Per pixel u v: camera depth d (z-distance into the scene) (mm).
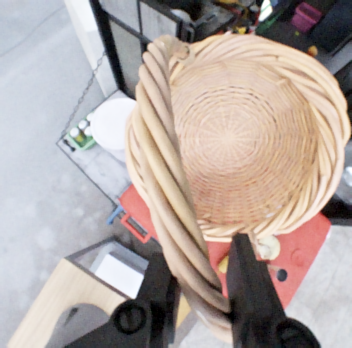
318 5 1617
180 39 638
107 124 898
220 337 69
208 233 296
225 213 340
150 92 66
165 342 51
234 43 194
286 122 302
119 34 853
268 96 303
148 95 68
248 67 243
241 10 840
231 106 353
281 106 292
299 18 1642
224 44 197
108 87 1436
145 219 586
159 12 577
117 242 1291
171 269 58
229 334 66
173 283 55
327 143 201
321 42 1656
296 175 275
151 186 57
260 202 320
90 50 1170
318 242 610
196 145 403
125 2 646
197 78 288
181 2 715
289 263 583
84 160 1180
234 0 810
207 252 60
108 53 996
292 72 195
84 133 1197
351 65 1425
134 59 951
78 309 575
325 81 174
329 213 745
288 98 257
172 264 58
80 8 991
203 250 59
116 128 897
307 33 1724
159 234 56
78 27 1302
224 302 60
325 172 212
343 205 685
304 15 1584
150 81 68
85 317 547
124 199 597
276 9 1373
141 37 758
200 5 812
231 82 314
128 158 283
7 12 1931
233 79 300
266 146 359
